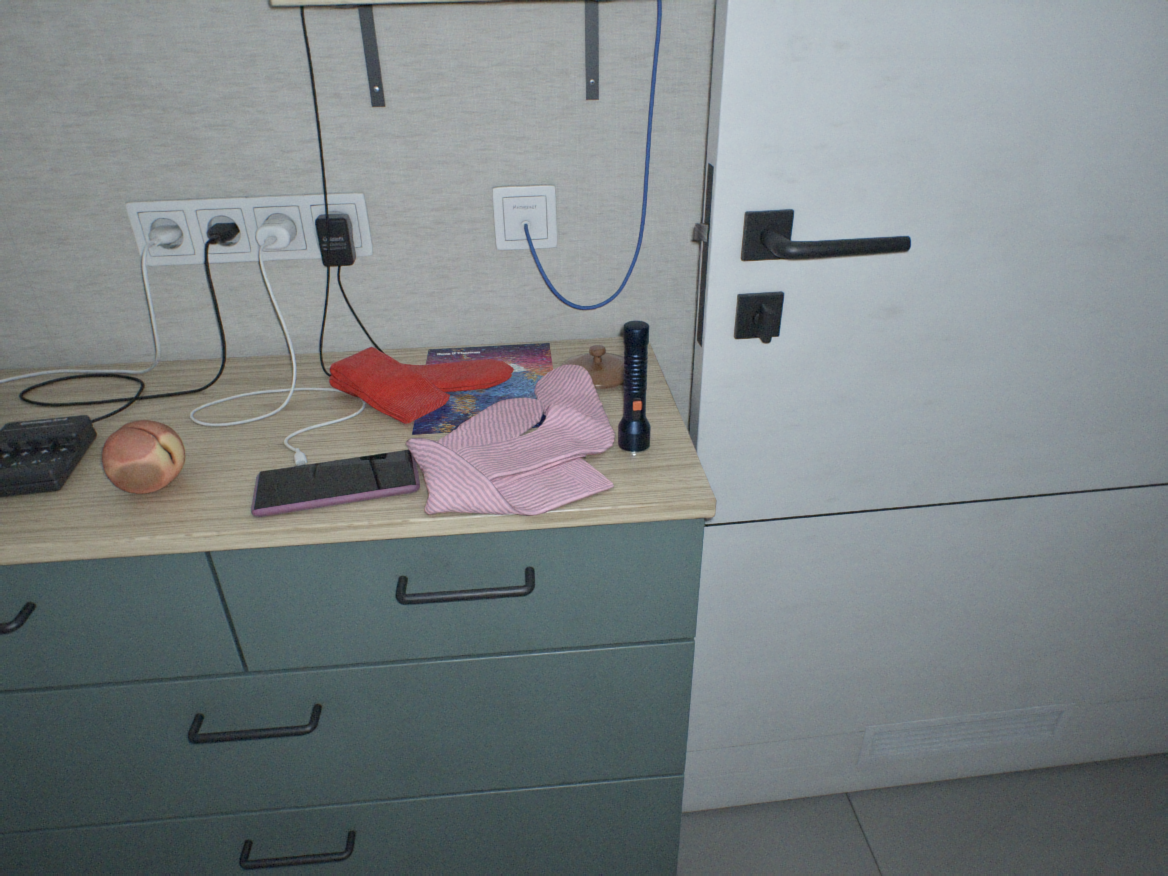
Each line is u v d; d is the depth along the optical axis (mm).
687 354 1148
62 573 749
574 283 1078
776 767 1293
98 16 874
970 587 1133
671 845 1057
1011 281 891
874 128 786
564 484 775
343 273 1044
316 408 936
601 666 873
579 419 866
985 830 1300
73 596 763
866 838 1293
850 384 935
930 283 880
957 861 1256
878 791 1366
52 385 1006
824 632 1144
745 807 1346
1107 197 853
